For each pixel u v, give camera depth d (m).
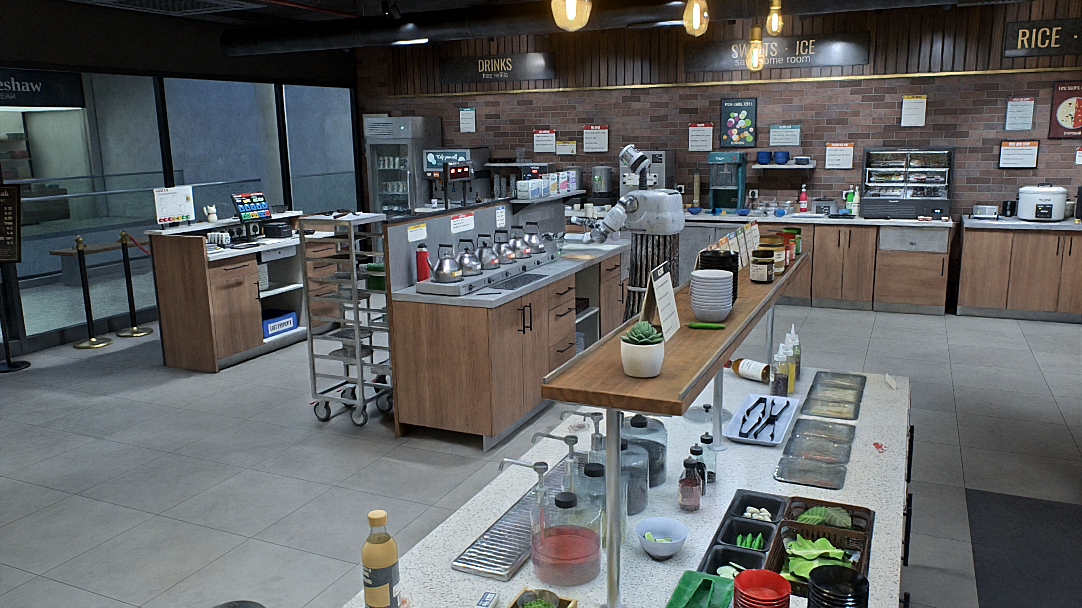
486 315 4.510
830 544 1.798
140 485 4.327
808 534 1.844
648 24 6.542
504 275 5.042
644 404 1.433
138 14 7.779
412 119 9.815
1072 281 7.281
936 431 4.865
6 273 6.861
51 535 3.800
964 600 3.144
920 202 7.736
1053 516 3.795
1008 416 5.089
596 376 1.556
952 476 4.244
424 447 4.772
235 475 4.431
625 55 9.250
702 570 1.714
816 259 8.099
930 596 3.174
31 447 4.891
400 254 4.804
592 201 9.323
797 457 2.271
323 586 3.327
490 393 4.598
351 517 3.920
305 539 3.716
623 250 6.438
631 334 1.545
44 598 3.280
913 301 7.799
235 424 5.213
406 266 4.869
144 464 4.604
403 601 1.617
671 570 1.712
